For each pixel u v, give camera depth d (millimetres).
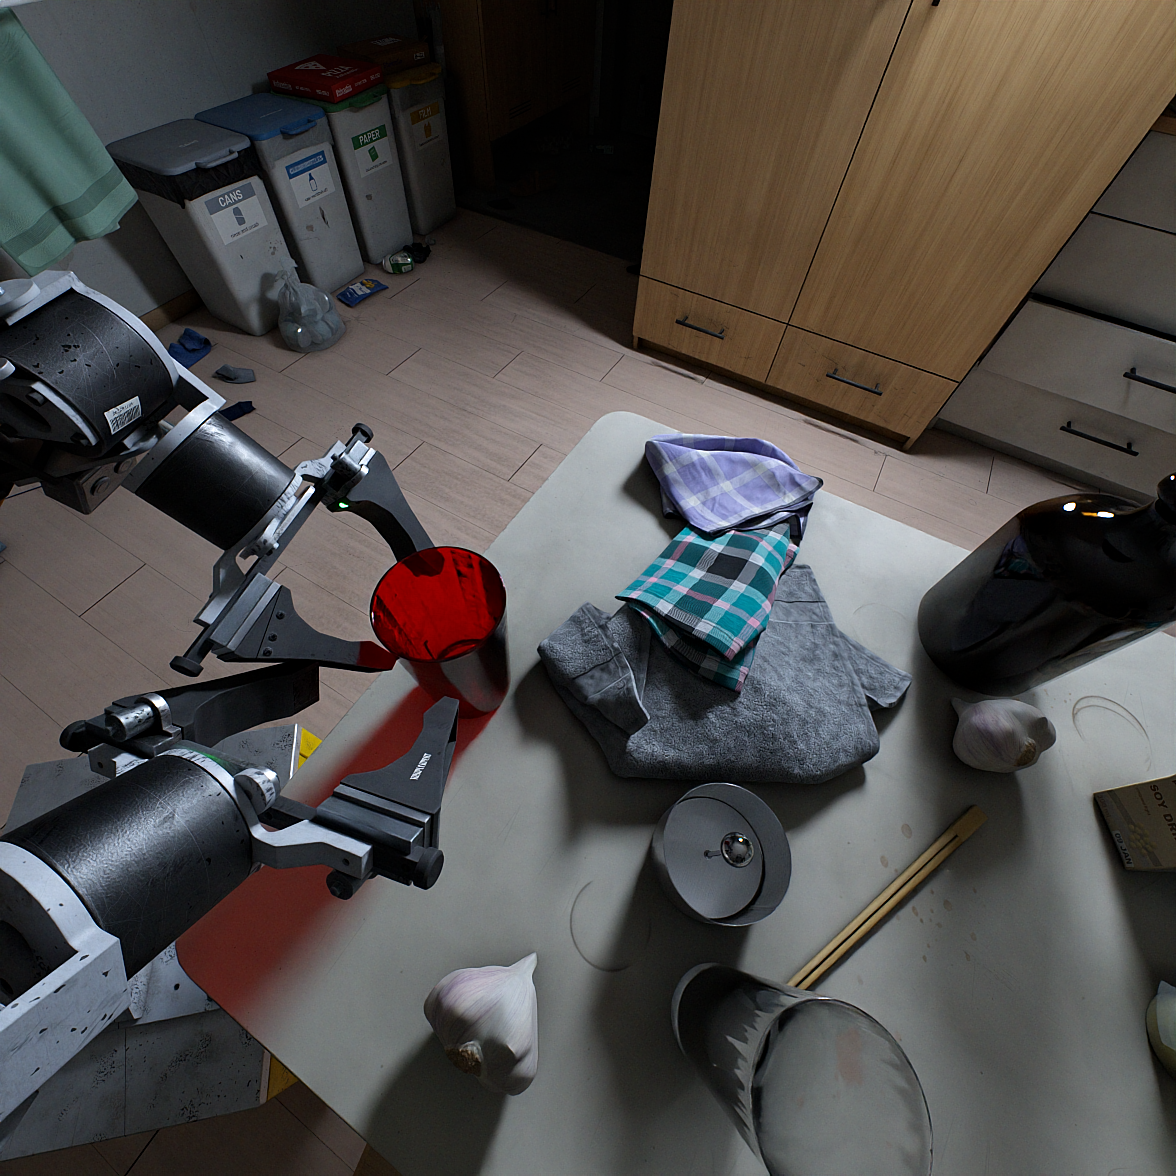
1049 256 1121
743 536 466
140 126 1561
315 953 322
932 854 359
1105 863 364
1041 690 434
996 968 329
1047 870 360
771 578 436
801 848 363
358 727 398
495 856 354
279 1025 302
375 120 1822
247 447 254
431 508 1442
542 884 346
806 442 1637
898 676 428
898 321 1365
